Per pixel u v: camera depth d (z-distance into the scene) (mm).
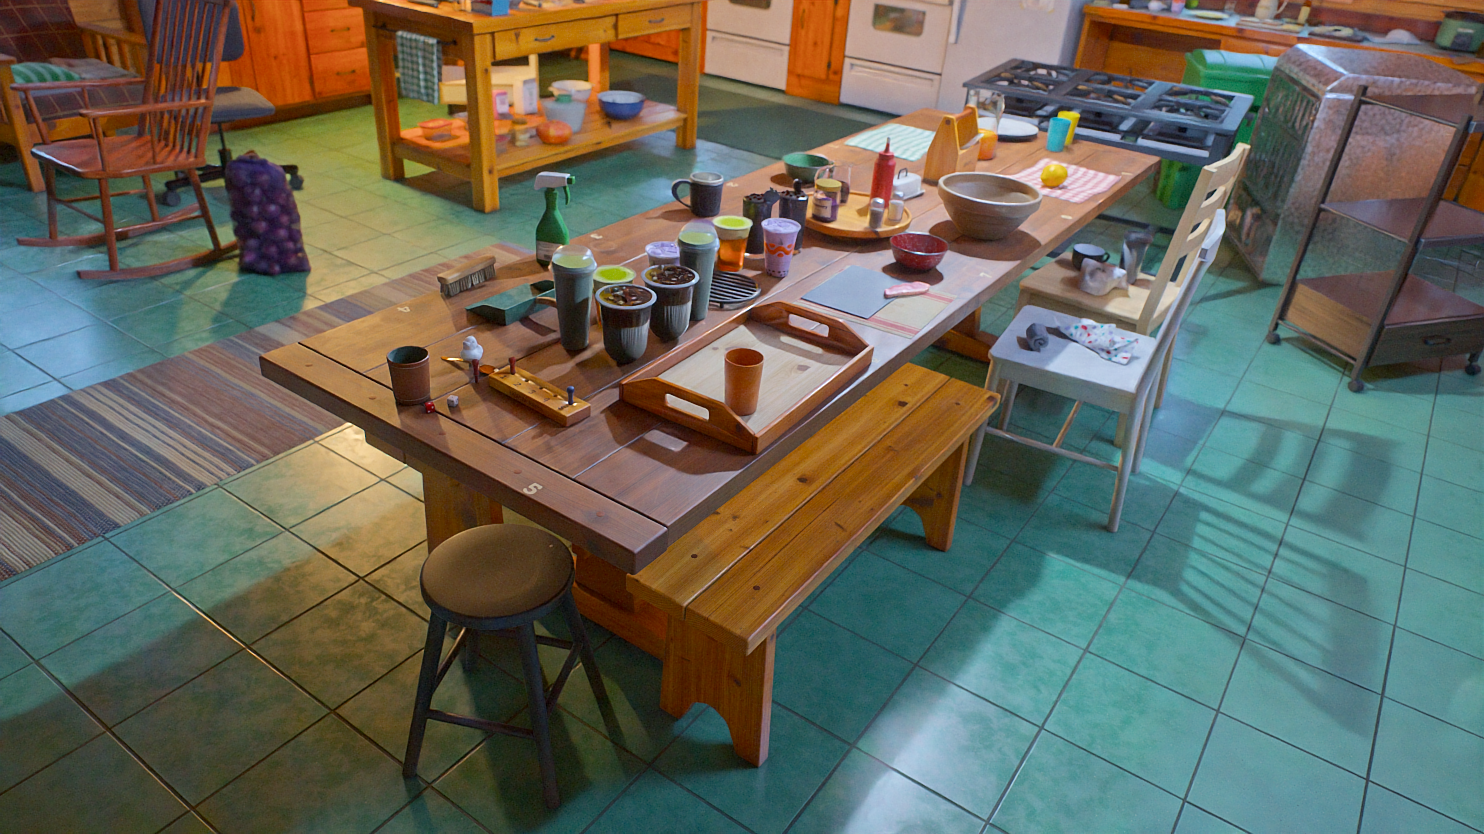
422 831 1926
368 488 2873
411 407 1817
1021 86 4511
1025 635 2513
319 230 4549
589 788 2036
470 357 1956
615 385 1936
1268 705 2358
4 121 4657
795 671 2355
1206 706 2344
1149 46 6569
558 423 1802
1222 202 3205
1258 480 3216
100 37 5511
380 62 4907
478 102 4605
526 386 1861
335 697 2199
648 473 1682
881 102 7080
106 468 2866
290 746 2078
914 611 2565
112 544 2594
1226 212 5284
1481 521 3092
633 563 1508
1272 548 2900
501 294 2260
